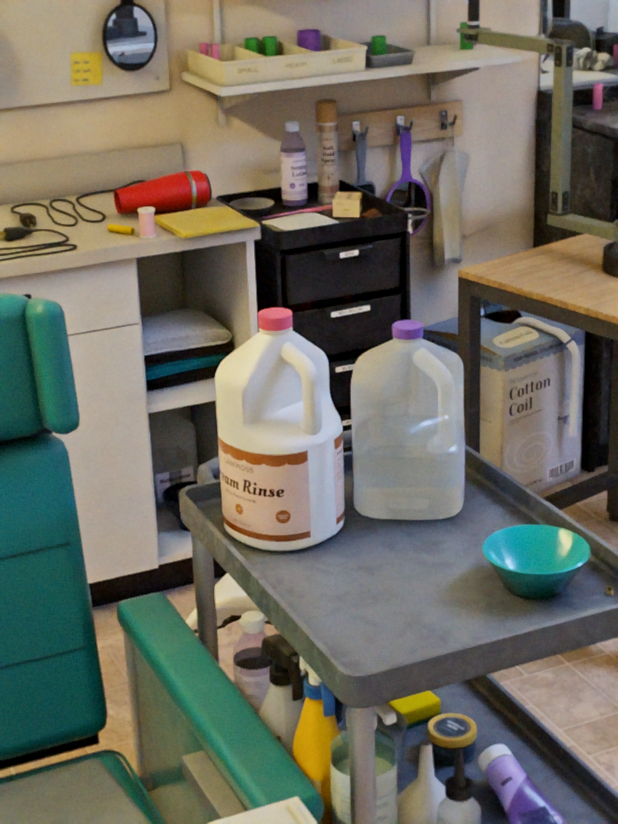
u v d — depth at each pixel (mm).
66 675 2161
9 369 2060
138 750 2318
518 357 3922
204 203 3496
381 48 3643
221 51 3699
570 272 3330
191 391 3536
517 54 3758
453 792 1899
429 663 1719
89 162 3665
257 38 3692
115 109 3667
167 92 3706
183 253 3830
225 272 3575
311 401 1971
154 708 2194
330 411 2043
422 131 4004
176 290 3879
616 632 1821
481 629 1827
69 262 3217
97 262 3242
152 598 2166
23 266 3179
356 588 1931
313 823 1656
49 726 2161
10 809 2006
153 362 3539
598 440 4155
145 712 2246
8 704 2133
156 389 3552
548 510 2065
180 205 3469
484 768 2092
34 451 2107
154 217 3416
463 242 4187
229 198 3801
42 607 2135
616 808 2044
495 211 4196
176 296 3884
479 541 2039
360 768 1746
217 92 3490
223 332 3586
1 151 3588
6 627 2118
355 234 3540
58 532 2130
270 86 3514
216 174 3827
